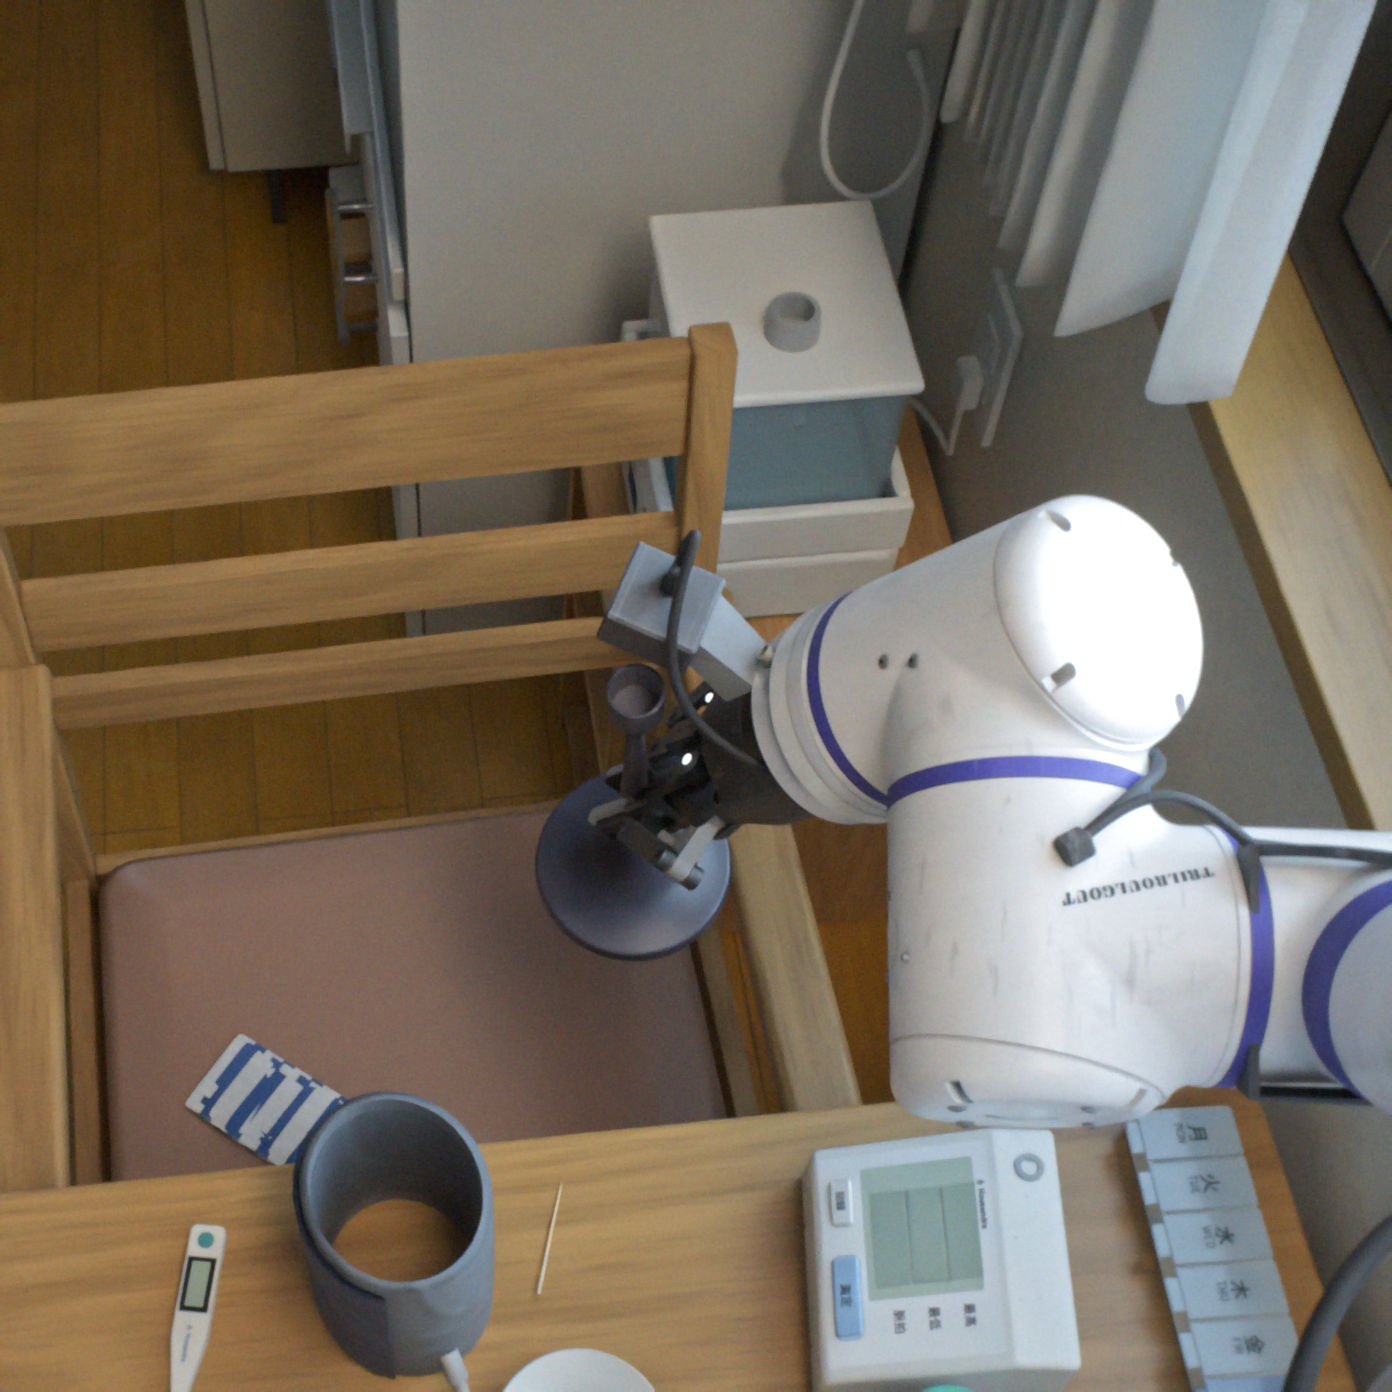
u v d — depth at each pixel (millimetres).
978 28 1250
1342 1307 376
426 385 1240
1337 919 721
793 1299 1081
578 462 1308
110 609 1346
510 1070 1432
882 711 814
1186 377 1080
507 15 1480
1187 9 968
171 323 2406
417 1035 1445
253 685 1425
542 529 1366
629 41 1511
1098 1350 1069
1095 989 734
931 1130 1132
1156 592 783
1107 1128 1135
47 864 1280
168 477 1265
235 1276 1082
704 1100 1427
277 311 2419
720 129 1591
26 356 2374
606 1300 1079
